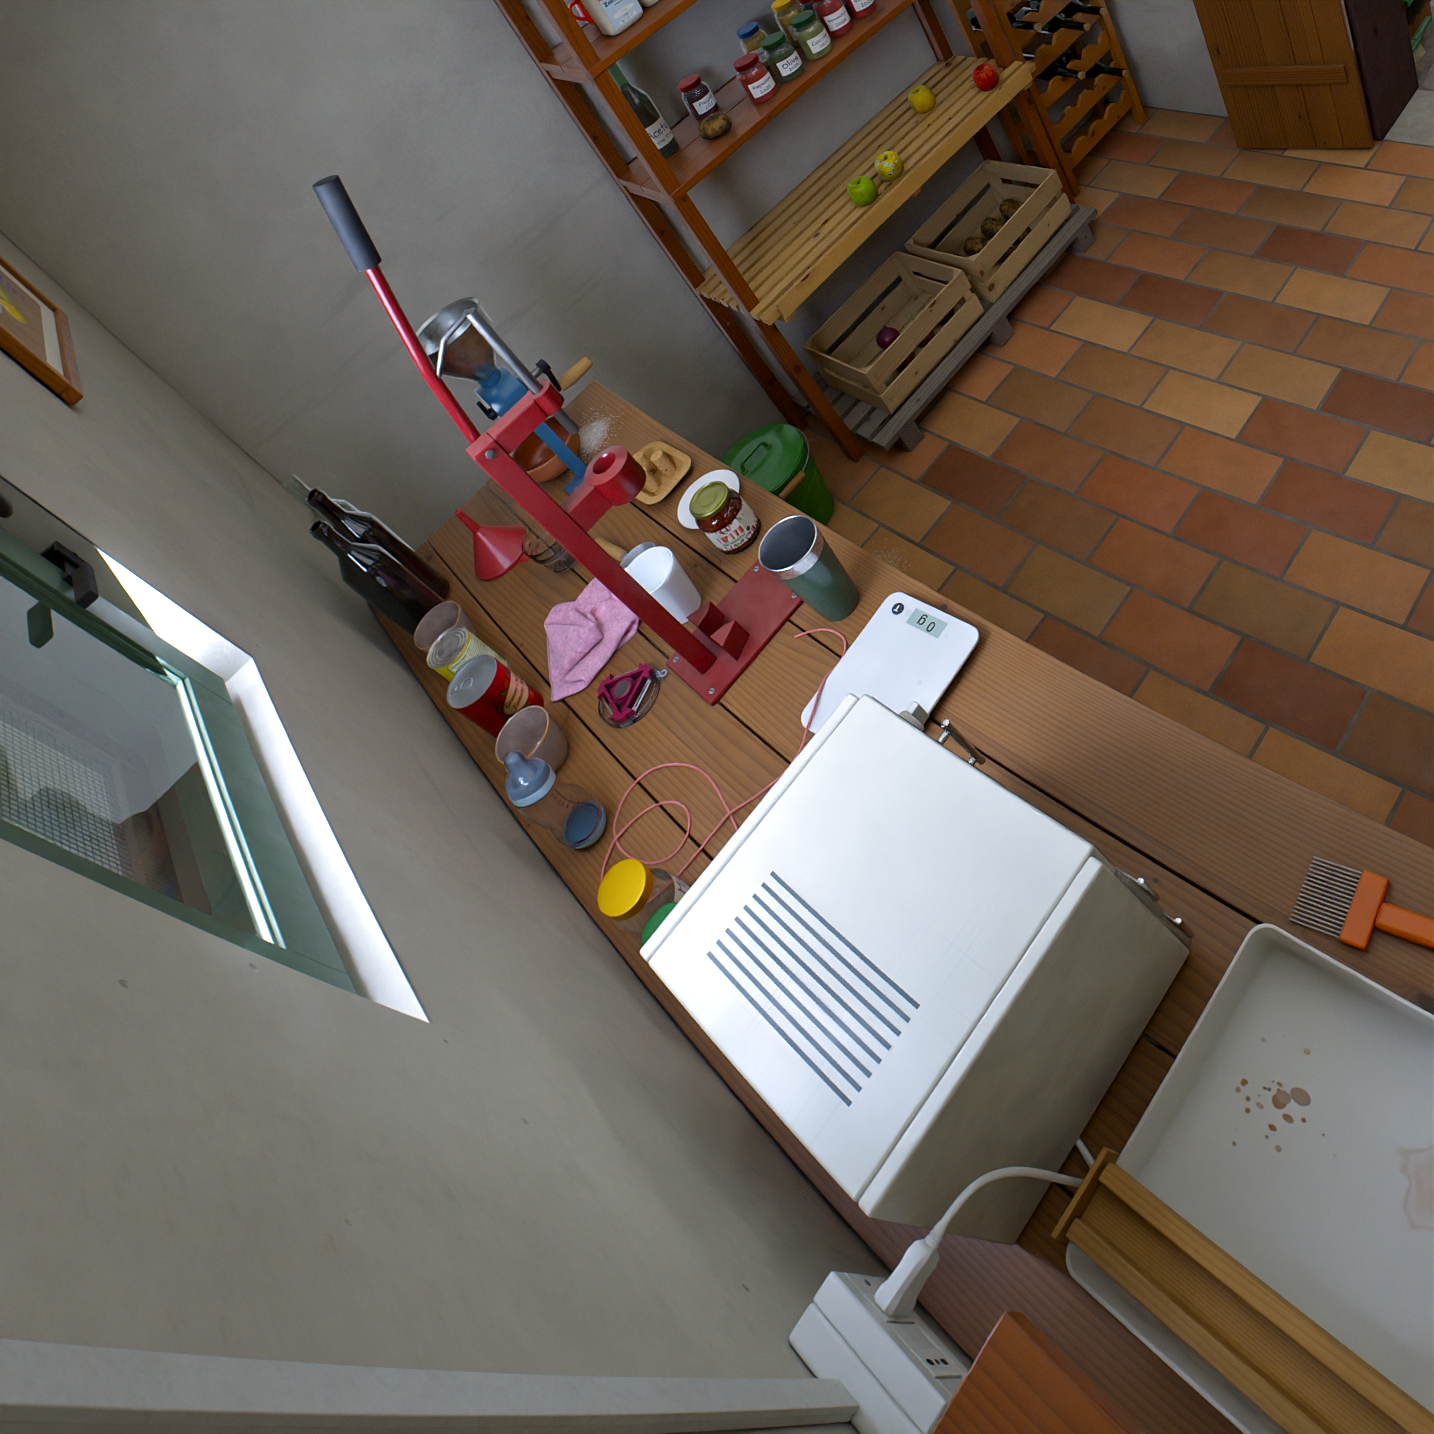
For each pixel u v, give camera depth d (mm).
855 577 1471
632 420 1914
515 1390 373
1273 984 916
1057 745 1185
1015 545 2551
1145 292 3132
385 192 2124
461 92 2224
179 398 1815
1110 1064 868
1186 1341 655
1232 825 1054
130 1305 292
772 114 2539
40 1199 300
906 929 791
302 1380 304
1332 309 2848
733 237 2868
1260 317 2908
